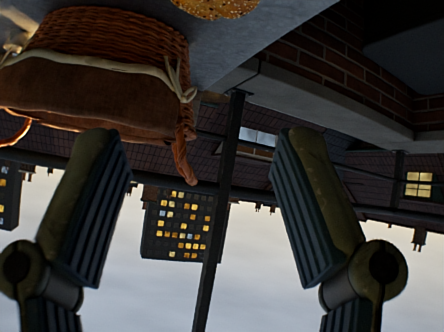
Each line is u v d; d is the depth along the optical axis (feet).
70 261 0.167
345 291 0.173
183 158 1.137
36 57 0.852
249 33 1.141
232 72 2.465
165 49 1.118
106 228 0.230
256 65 2.391
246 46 1.275
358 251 0.171
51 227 0.174
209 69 1.663
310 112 3.276
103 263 0.223
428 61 2.091
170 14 1.059
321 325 0.192
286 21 0.984
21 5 0.941
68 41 0.938
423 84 2.585
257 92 2.919
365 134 3.739
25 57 0.847
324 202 0.197
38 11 1.016
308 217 0.201
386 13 2.025
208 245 2.914
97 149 0.225
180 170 1.487
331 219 0.188
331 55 2.858
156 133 1.556
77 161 0.218
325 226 0.187
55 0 0.934
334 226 0.184
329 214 0.190
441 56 1.916
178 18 1.088
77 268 0.179
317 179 0.211
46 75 0.838
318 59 2.779
